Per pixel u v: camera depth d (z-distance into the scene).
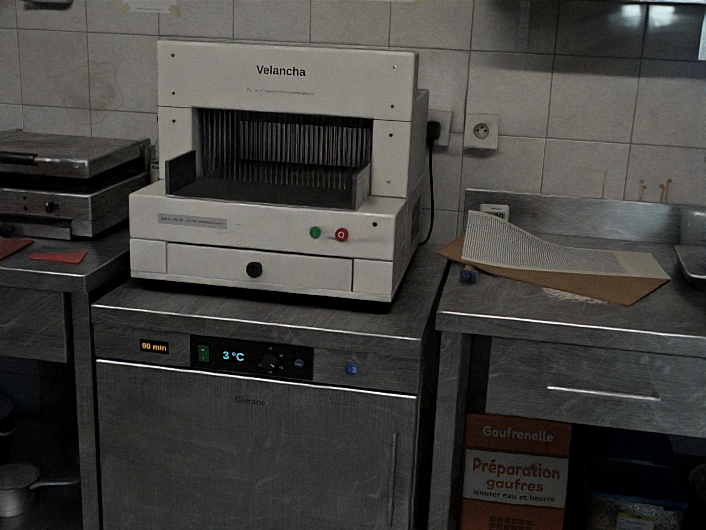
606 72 2.130
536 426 1.991
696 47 2.077
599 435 2.183
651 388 1.616
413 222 2.060
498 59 2.170
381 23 2.200
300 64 1.849
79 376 1.865
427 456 2.072
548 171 2.219
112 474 1.855
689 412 1.615
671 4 2.062
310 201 1.807
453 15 2.162
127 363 1.779
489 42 2.163
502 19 2.143
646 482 1.971
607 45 2.113
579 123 2.174
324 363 1.697
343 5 2.206
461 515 2.016
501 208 2.163
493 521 2.005
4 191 2.006
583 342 1.605
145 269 1.868
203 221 1.813
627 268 1.953
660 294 1.791
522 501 1.980
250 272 1.790
